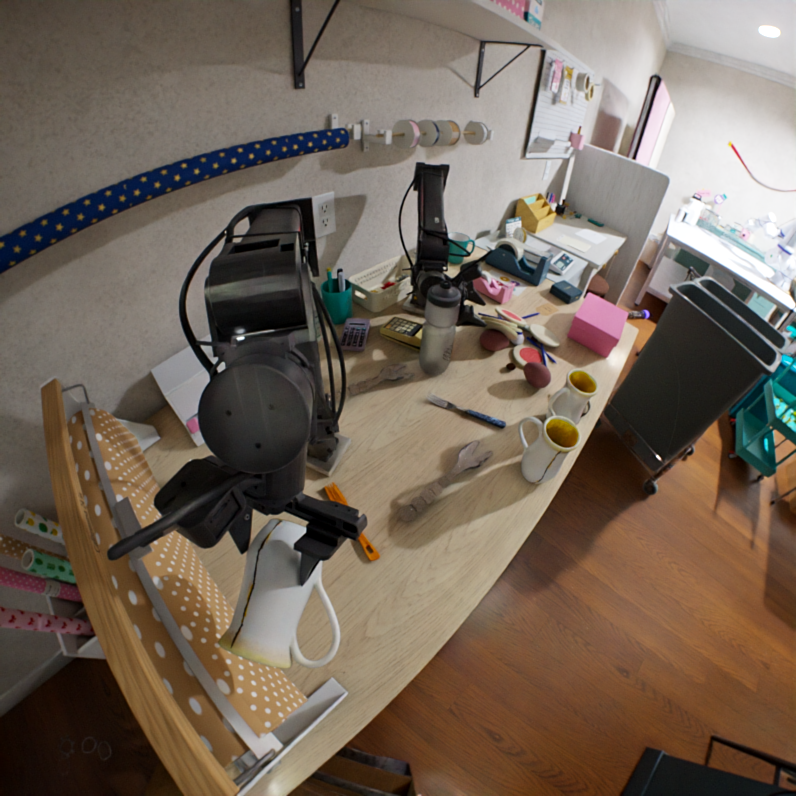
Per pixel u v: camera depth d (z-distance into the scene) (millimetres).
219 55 369
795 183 1799
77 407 474
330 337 885
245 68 416
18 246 271
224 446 166
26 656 584
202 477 192
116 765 558
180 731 168
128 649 203
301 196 699
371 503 592
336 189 757
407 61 623
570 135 1446
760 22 918
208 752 168
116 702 701
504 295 1007
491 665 944
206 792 139
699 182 2585
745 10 890
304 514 257
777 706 640
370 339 885
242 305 200
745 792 314
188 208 523
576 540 1254
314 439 239
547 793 621
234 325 209
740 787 332
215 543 180
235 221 262
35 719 564
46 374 448
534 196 1523
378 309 957
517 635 1013
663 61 2032
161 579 324
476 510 590
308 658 411
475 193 1199
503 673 923
